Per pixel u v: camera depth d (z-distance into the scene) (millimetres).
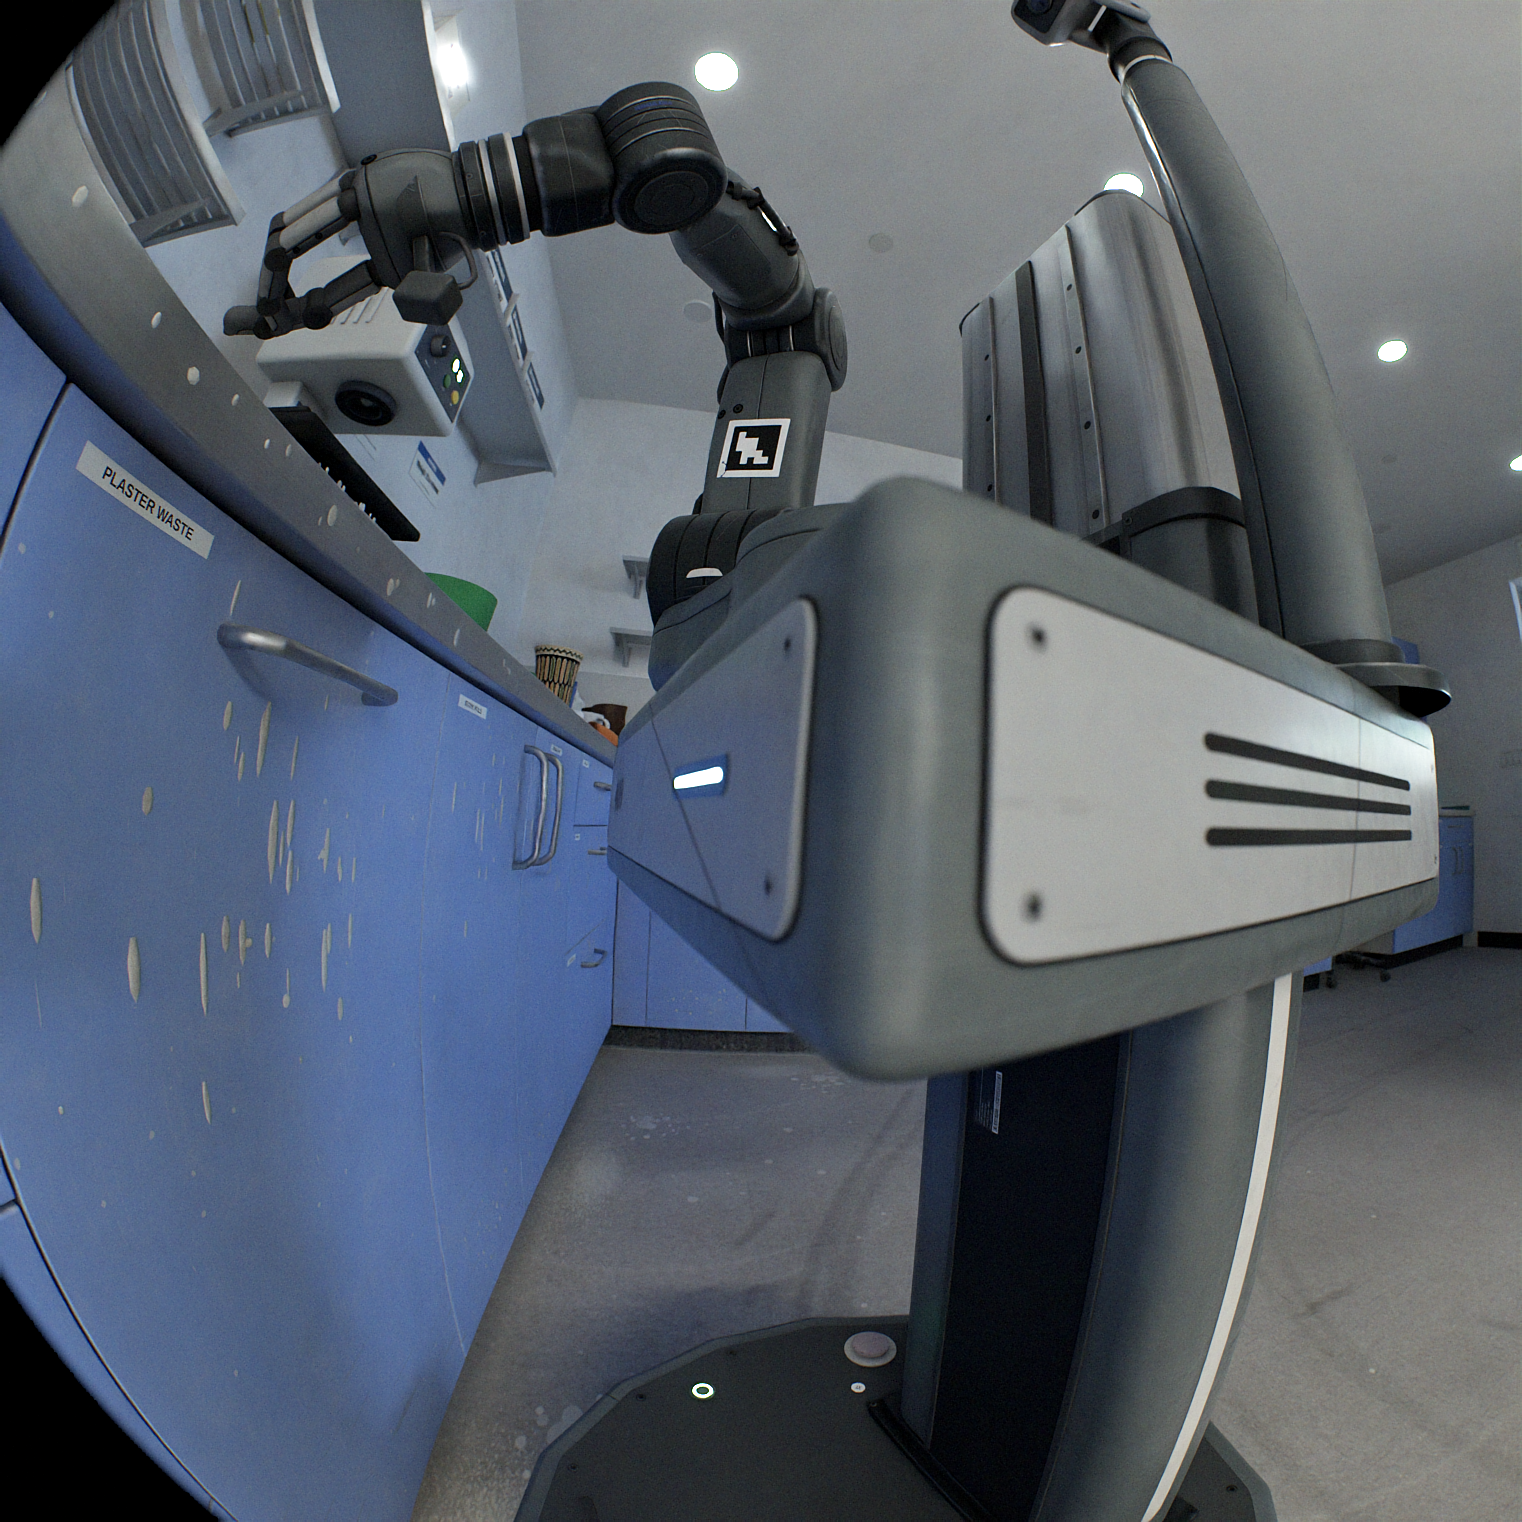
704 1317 624
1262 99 1029
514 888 741
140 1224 89
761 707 94
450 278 188
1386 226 1286
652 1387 314
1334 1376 402
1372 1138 1023
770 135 1348
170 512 157
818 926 70
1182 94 255
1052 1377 216
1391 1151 942
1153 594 97
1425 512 2818
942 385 2483
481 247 222
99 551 121
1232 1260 201
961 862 69
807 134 1349
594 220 239
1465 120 808
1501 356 1595
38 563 89
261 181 457
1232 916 94
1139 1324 194
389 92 521
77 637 115
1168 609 98
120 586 136
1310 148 1127
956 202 1576
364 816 365
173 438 141
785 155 1419
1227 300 227
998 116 1262
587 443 2518
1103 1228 225
